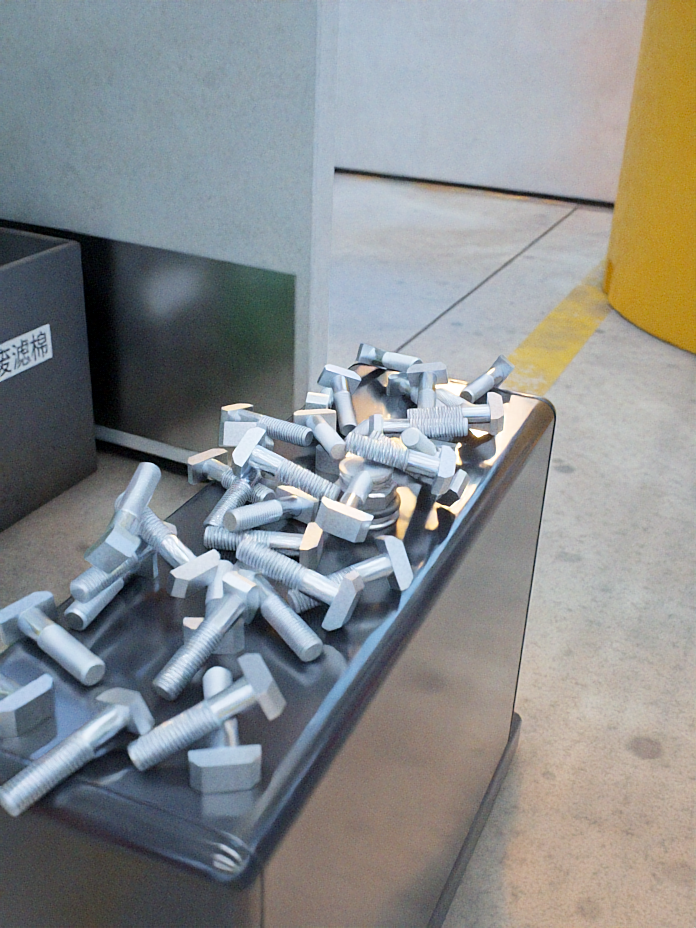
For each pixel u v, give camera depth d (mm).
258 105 1069
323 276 1142
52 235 1261
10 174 1257
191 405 1266
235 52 1057
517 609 742
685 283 1804
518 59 2717
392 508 546
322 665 443
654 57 1824
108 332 1281
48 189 1239
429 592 505
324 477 597
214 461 583
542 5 2641
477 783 745
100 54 1132
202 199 1145
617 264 2011
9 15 1166
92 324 1288
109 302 1261
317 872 420
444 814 652
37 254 1153
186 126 1118
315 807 399
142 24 1094
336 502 501
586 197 2792
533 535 736
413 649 487
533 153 2799
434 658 532
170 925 368
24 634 454
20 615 449
